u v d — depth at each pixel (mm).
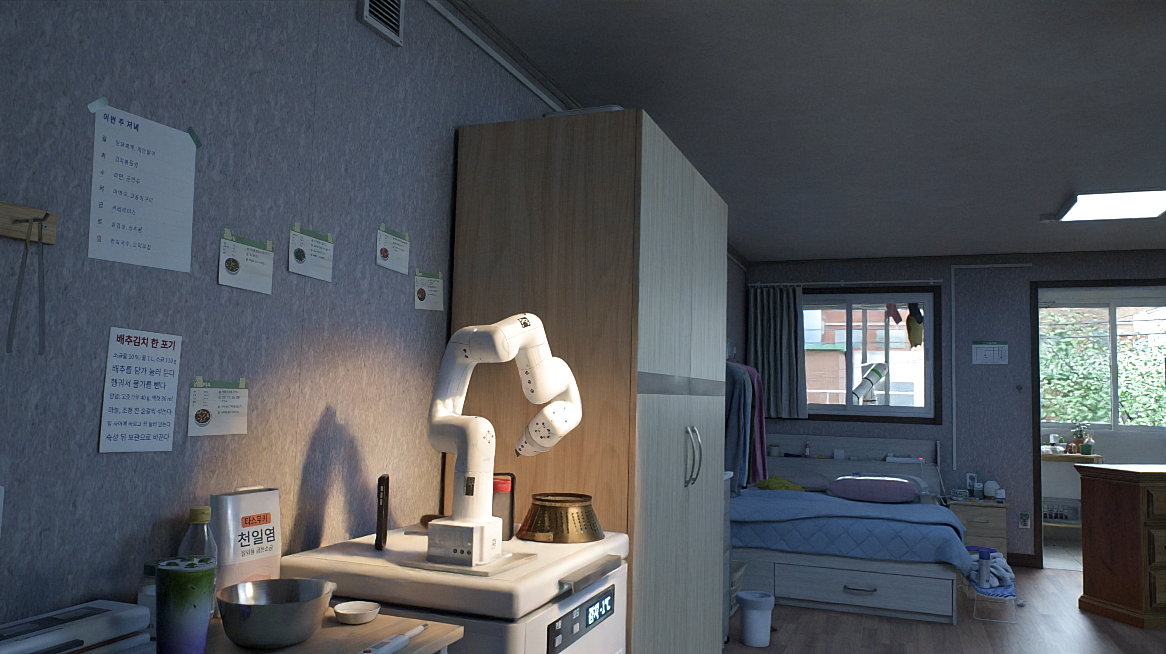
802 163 4155
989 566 4666
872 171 4265
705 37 2728
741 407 4335
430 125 2364
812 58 2873
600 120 2318
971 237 5889
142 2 1465
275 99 1777
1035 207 4946
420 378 2310
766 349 7024
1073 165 4064
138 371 1453
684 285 2708
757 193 4788
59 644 1130
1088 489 5034
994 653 4081
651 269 2349
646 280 2302
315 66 1899
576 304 2296
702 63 2941
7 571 1240
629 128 2285
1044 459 7663
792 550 4898
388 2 2167
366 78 2081
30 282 1275
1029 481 6318
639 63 2956
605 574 1817
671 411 2548
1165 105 3228
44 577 1294
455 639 1448
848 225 5596
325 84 1932
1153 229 5466
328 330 1939
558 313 2313
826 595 4829
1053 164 4056
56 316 1314
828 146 3865
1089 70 2912
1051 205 4886
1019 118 3418
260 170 1734
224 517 1493
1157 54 2766
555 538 1925
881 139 3741
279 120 1788
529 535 1937
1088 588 5002
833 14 2541
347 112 2009
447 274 2450
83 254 1358
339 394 1976
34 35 1282
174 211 1528
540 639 1572
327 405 1934
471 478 1656
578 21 2635
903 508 5221
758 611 4083
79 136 1352
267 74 1755
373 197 2107
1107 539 4889
